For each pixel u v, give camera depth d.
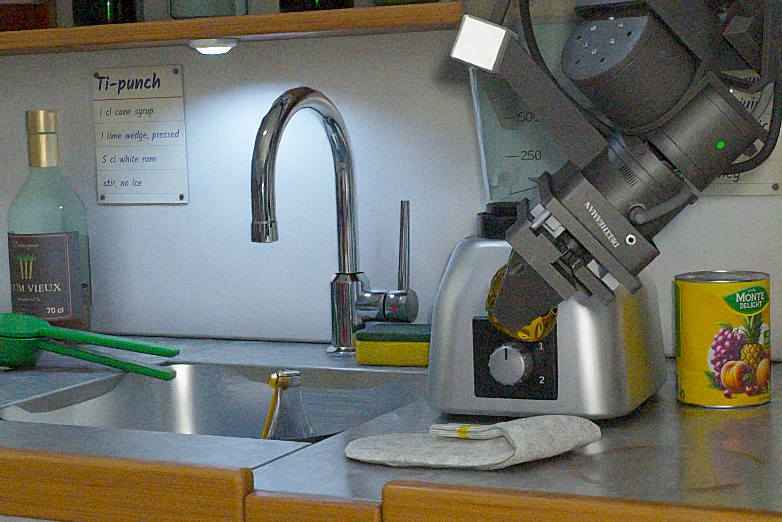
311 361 1.546
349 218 1.563
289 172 1.653
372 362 1.507
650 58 0.803
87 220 1.776
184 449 1.162
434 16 1.430
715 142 0.837
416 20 1.438
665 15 0.806
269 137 1.423
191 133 1.702
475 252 1.227
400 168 1.595
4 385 1.469
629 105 0.817
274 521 1.014
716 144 0.837
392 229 1.606
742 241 1.447
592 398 1.183
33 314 1.692
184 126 1.703
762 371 1.250
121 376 1.523
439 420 1.236
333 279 1.568
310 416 1.518
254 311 1.690
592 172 0.854
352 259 1.567
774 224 1.432
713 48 0.827
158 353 1.510
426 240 1.590
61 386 1.453
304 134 1.640
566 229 0.875
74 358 1.619
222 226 1.697
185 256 1.722
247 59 1.661
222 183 1.691
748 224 1.443
